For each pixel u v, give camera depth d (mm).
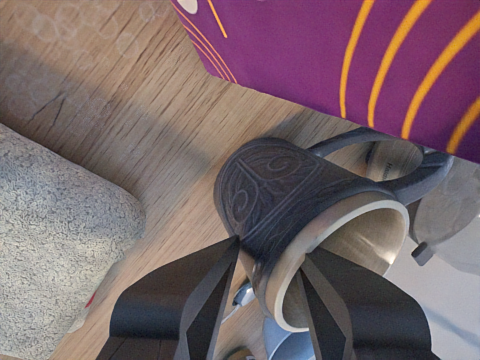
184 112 157
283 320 127
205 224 208
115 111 140
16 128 124
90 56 124
